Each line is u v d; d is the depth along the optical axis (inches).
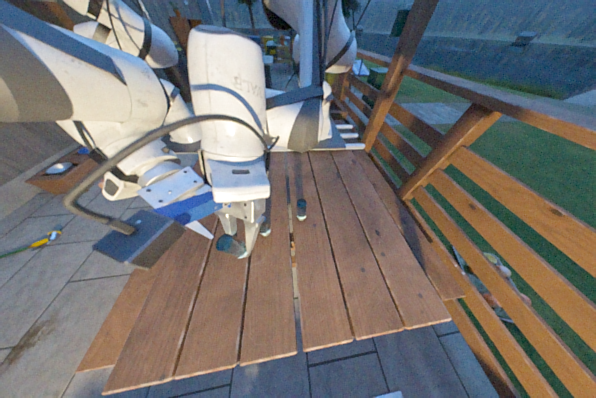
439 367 29.62
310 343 11.36
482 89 23.96
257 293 13.36
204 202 6.61
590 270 16.32
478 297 26.76
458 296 23.61
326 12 7.38
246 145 7.08
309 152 28.47
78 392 26.39
